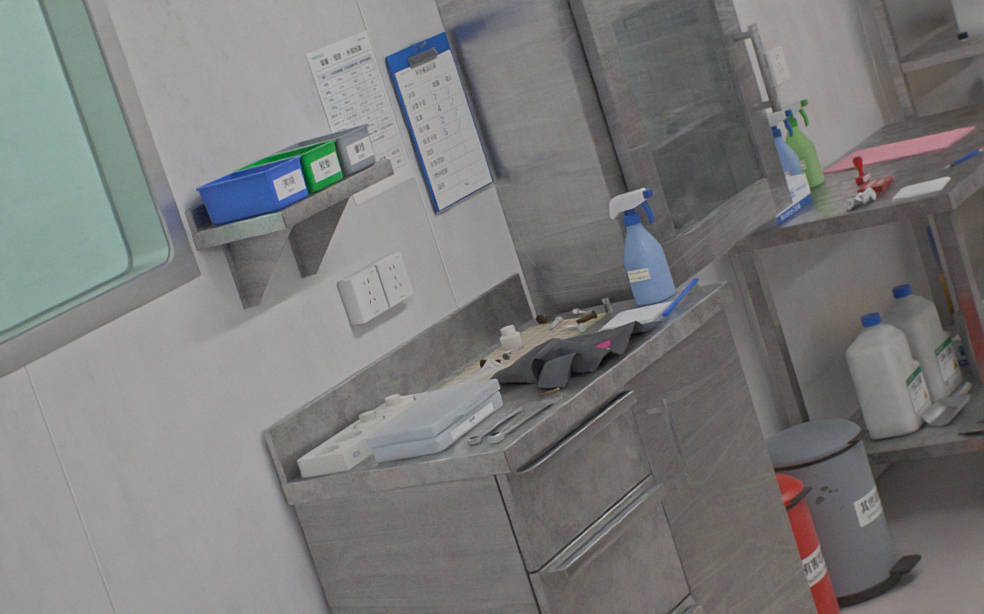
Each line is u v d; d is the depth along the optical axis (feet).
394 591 12.773
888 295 20.281
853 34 20.589
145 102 12.544
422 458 12.427
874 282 20.080
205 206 12.638
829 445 16.529
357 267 13.888
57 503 11.498
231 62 13.218
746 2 18.898
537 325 14.983
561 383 12.989
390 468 12.468
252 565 12.639
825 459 16.503
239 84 13.244
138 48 12.571
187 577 12.191
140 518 11.969
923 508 18.303
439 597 12.624
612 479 13.021
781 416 18.191
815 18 19.970
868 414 17.925
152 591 11.953
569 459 12.681
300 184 12.543
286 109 13.570
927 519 18.015
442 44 14.990
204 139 12.904
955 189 16.762
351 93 14.123
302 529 13.046
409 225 14.412
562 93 14.814
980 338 16.922
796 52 19.534
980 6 20.591
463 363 14.508
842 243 19.666
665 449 13.571
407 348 14.038
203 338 12.614
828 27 20.165
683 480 13.686
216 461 12.535
